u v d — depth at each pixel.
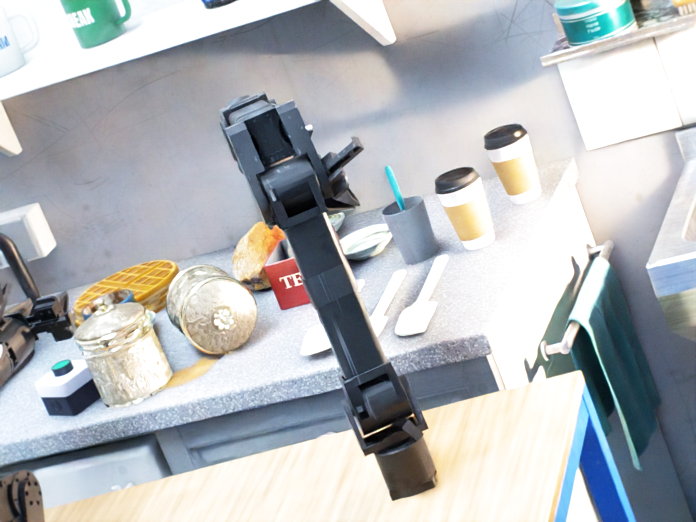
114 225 3.416
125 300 2.973
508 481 2.329
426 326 2.695
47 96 3.352
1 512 2.502
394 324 2.758
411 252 2.942
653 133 3.077
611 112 3.080
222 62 3.238
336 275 2.364
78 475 2.898
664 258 2.750
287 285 2.957
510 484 2.320
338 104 3.210
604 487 2.556
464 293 2.766
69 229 3.444
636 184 3.124
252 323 2.891
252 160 2.356
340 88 3.198
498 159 2.986
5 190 3.449
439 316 2.723
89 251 3.451
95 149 3.367
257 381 2.753
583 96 3.083
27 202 3.446
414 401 2.383
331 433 2.759
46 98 3.354
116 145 3.353
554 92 3.101
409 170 3.222
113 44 3.102
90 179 3.393
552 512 2.238
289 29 3.182
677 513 3.258
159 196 3.369
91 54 3.094
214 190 3.335
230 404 2.765
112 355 2.826
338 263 2.365
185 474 2.701
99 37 3.127
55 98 3.350
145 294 3.169
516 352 2.746
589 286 2.881
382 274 2.961
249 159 2.356
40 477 2.920
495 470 2.367
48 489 2.923
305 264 2.361
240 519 2.506
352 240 3.103
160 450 2.882
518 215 2.975
